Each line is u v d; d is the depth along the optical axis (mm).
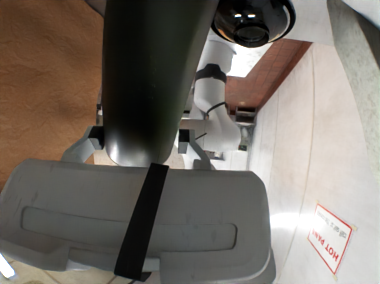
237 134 534
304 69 1327
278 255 1390
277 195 1877
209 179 109
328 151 900
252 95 3390
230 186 107
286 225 1400
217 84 536
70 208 86
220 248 85
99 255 63
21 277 1098
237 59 620
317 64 1060
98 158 2965
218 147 548
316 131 1093
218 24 197
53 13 172
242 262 78
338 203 710
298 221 1168
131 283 237
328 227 745
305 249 935
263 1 142
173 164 2558
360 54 113
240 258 80
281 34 192
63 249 70
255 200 102
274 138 2397
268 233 90
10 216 73
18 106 158
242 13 162
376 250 373
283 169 1808
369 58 103
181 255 79
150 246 83
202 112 2263
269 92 2963
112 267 61
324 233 767
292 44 1395
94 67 281
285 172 1723
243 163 5194
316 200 955
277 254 1423
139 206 87
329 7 141
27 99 169
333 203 758
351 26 109
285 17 158
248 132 4683
